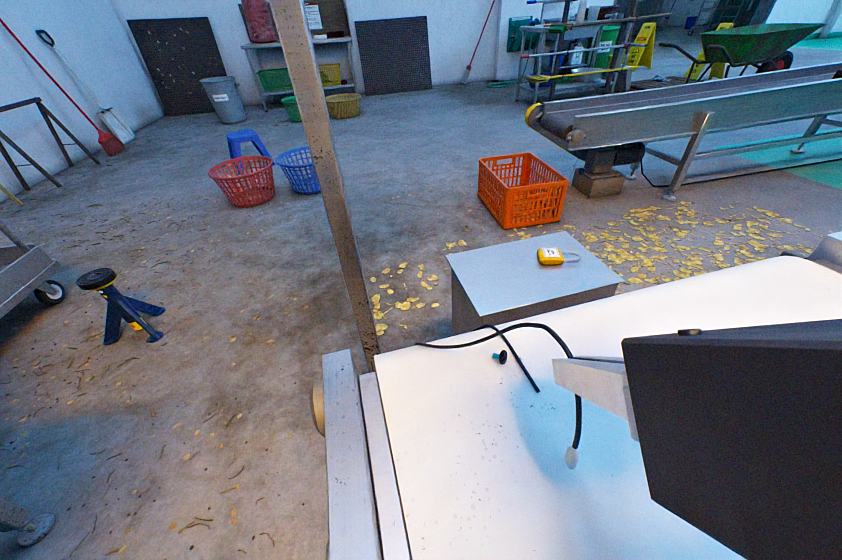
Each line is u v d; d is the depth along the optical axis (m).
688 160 1.960
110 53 4.261
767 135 2.871
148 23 4.614
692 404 0.092
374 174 2.759
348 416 0.311
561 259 0.628
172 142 3.910
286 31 0.449
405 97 5.135
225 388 1.226
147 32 4.649
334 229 0.641
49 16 3.510
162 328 1.493
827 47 5.766
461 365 0.383
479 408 0.341
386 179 2.661
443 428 0.327
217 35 4.832
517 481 0.287
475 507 0.274
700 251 1.692
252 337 1.417
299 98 0.498
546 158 2.809
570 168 2.614
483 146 3.140
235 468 1.004
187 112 5.090
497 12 5.288
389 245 1.909
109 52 4.247
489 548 0.253
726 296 0.443
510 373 0.371
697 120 1.858
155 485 0.984
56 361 1.382
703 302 0.437
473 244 1.865
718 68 4.495
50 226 2.352
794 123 3.045
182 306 1.600
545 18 5.463
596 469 0.291
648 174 2.441
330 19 4.917
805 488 0.070
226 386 1.232
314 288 1.648
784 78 2.153
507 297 0.578
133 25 4.601
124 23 4.606
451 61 5.573
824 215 1.872
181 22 4.664
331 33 4.769
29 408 1.219
